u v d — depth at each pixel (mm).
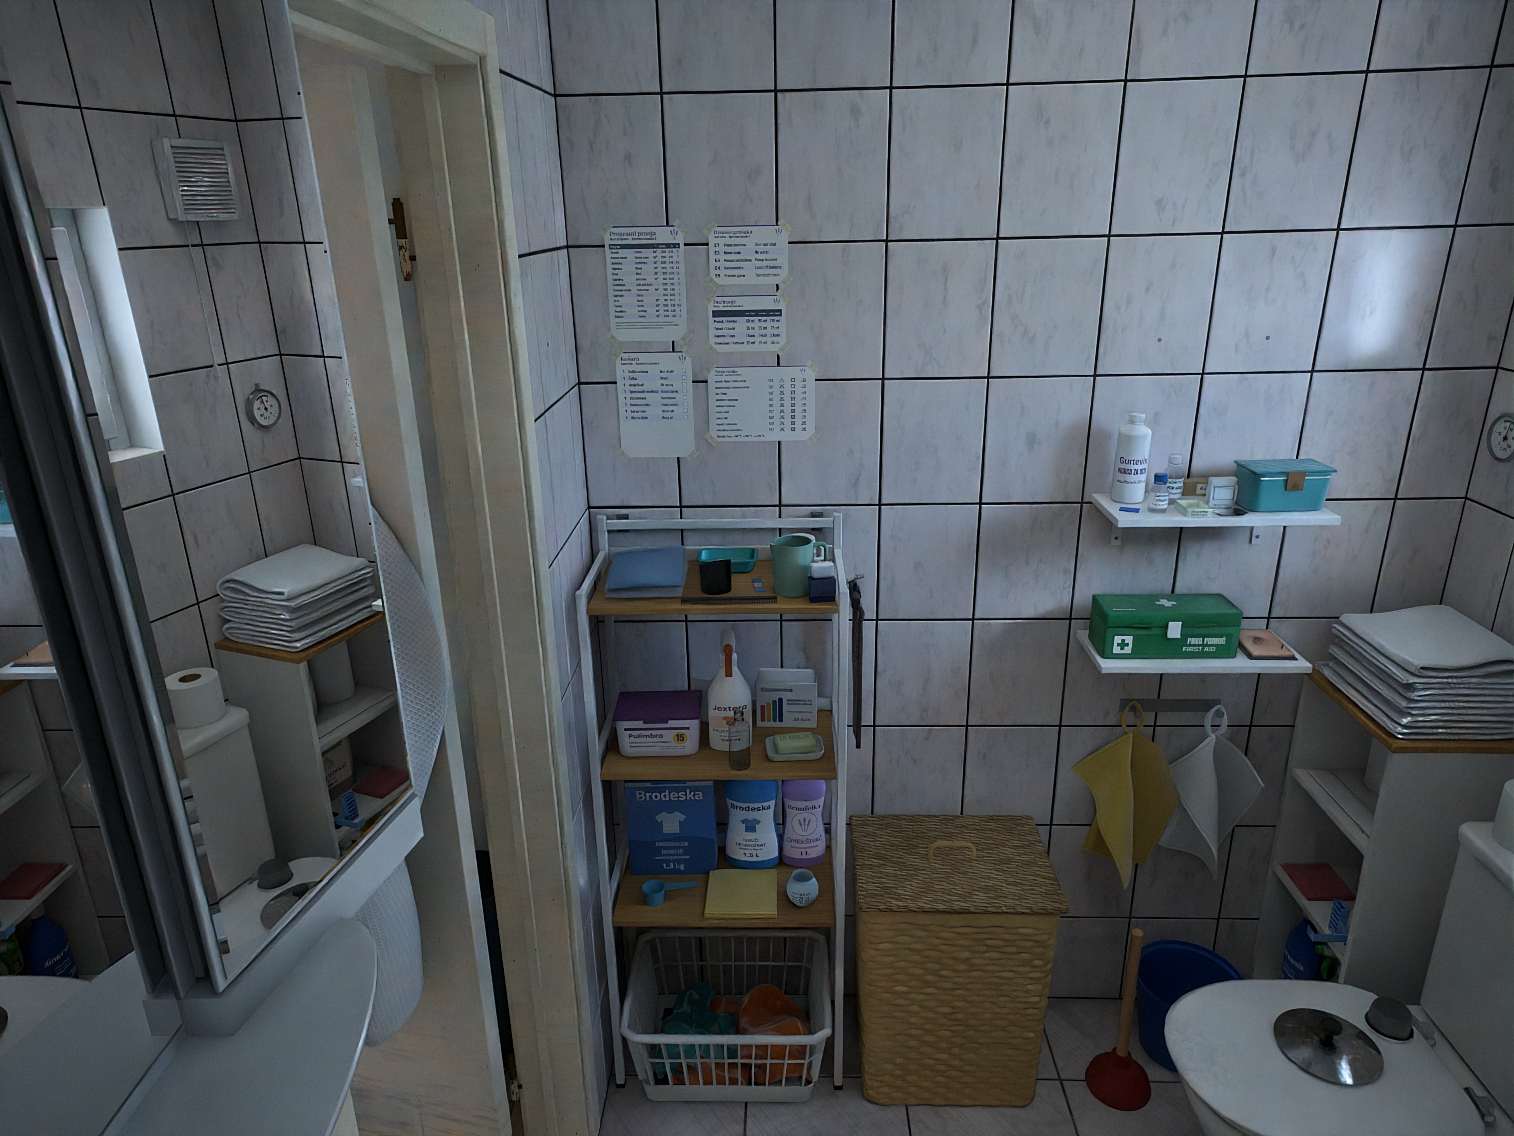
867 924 2021
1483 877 1725
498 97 1409
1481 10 1725
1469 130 1788
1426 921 1959
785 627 2153
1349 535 2048
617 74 1791
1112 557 2078
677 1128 2147
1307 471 1851
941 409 1981
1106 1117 2157
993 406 1977
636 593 1880
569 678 1886
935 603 2124
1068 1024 2396
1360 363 1930
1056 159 1820
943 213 1856
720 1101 2209
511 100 1521
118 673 440
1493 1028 1709
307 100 1349
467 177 1407
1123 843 2202
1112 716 2205
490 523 1583
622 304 1926
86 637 421
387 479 1520
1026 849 2151
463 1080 1939
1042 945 2018
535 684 1679
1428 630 1923
